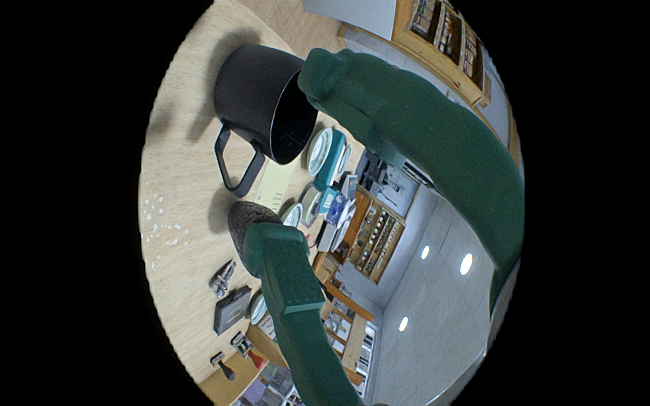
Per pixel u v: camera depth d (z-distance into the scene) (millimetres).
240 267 347
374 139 50
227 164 219
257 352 522
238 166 242
